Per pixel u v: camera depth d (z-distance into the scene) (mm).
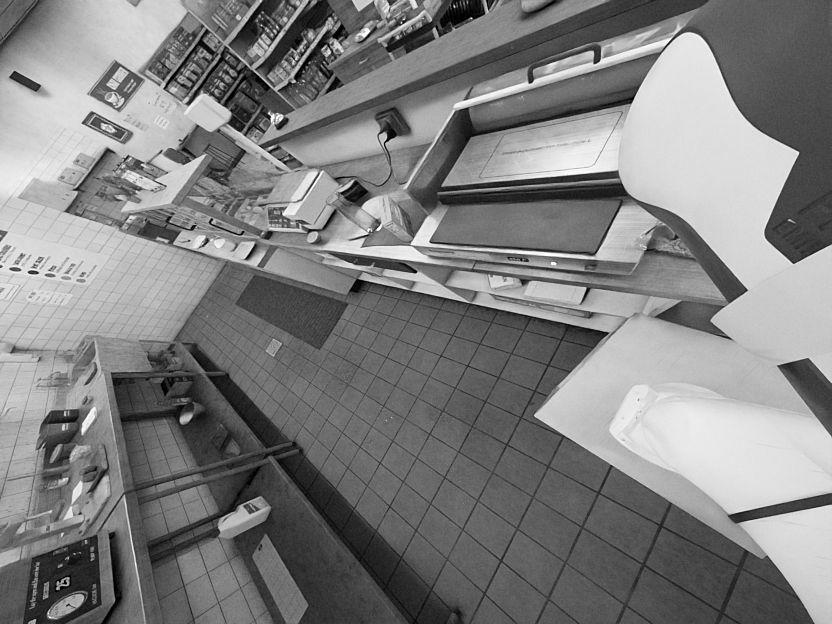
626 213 460
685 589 842
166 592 1245
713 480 195
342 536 1481
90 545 992
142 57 4766
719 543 843
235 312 3283
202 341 3448
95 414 1746
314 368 2141
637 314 563
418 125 929
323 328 2271
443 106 818
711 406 225
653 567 891
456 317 1653
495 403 1343
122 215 5314
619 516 976
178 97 4130
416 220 863
